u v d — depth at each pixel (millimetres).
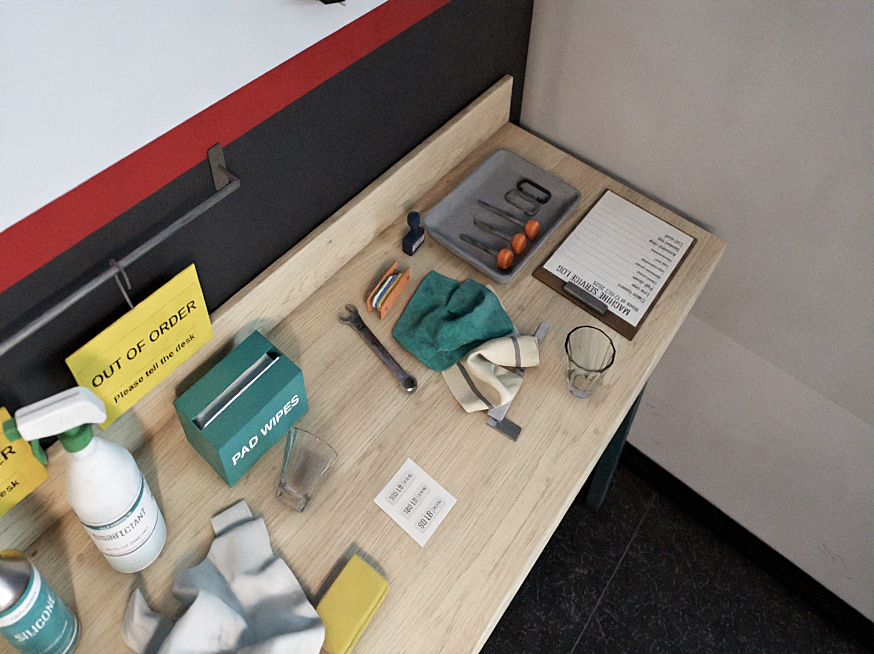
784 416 1577
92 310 860
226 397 987
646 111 1427
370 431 1040
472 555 923
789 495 1687
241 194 994
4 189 703
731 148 1339
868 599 1679
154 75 793
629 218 1365
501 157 1453
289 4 916
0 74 653
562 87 1542
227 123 915
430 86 1285
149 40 768
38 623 752
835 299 1348
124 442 974
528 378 1113
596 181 1443
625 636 1765
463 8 1265
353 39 1051
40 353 823
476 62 1387
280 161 1033
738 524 1860
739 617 1804
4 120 674
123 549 844
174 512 946
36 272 773
